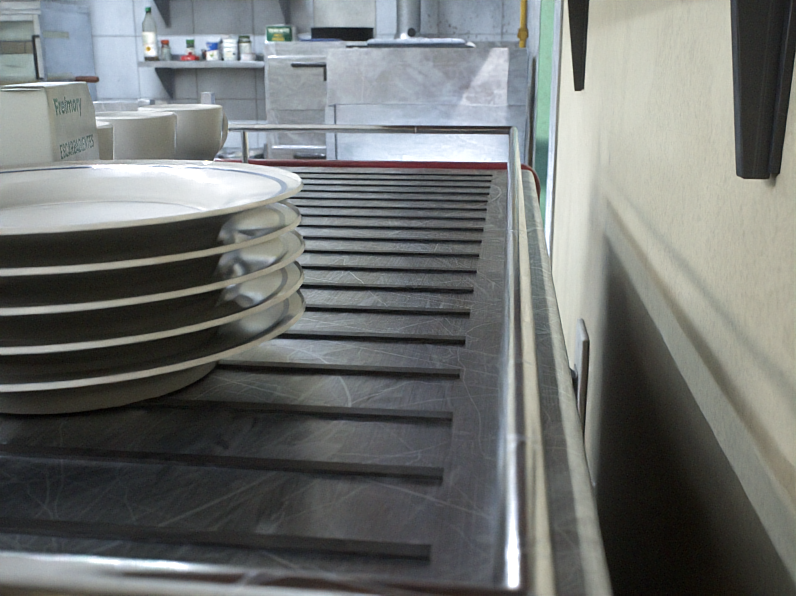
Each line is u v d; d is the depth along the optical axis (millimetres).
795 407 237
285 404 229
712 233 338
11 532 169
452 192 592
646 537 466
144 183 291
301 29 4702
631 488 524
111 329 222
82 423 221
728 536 301
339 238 444
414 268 378
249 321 254
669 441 411
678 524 385
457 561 160
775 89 252
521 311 189
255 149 4869
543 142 2480
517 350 163
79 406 225
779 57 250
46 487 188
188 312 237
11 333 217
